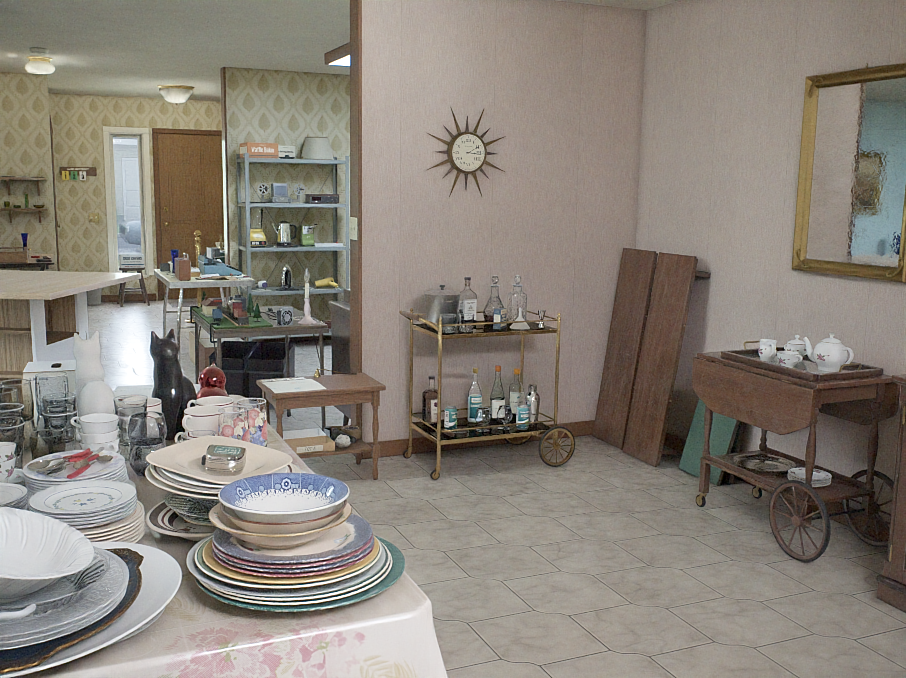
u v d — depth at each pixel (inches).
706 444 165.17
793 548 149.23
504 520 159.78
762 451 170.66
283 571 57.15
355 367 192.44
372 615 58.22
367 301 189.57
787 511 166.53
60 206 428.09
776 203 171.62
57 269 357.76
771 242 173.31
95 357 97.60
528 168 199.54
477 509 165.04
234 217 324.32
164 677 52.73
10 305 185.75
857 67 153.06
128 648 53.62
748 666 111.86
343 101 333.41
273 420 225.16
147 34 249.53
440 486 177.42
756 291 177.66
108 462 79.59
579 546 148.66
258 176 325.46
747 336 180.59
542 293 205.63
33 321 182.01
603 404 211.89
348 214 323.93
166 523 70.17
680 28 194.73
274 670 55.15
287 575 57.19
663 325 194.07
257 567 57.57
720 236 186.40
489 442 205.51
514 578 136.07
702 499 167.00
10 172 346.21
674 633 119.92
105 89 399.11
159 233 446.79
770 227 173.35
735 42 179.57
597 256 209.85
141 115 435.98
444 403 200.13
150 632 55.57
